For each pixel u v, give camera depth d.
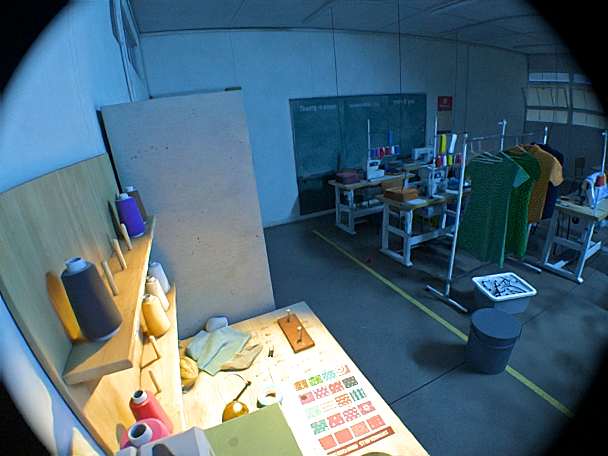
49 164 0.436
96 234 0.574
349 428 0.746
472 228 2.588
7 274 0.253
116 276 0.539
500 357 1.727
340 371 0.933
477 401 1.636
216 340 1.076
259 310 1.263
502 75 5.868
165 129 0.890
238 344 1.078
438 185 3.198
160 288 0.823
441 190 3.240
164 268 1.037
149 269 0.885
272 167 4.557
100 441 0.348
